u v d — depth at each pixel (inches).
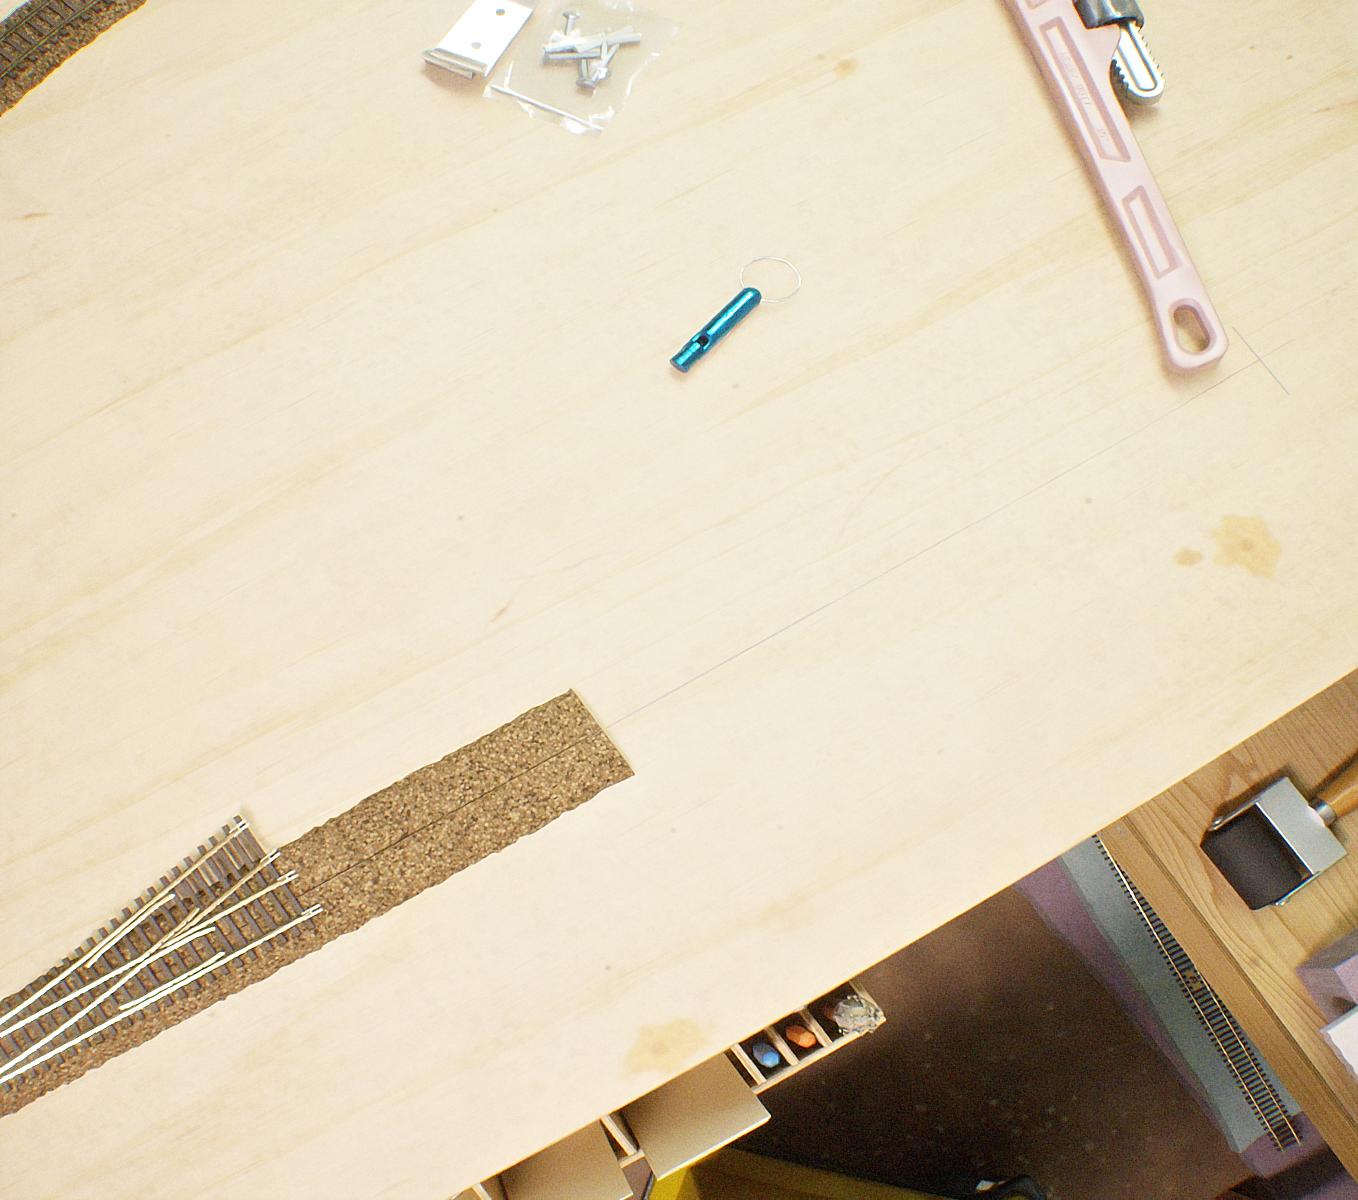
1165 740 28.63
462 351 30.00
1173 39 31.63
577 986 27.64
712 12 31.59
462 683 28.72
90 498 29.35
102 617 28.89
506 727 28.45
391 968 27.66
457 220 30.56
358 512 29.34
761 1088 31.61
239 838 28.10
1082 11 30.81
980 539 29.36
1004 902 68.75
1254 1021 38.70
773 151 30.93
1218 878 37.46
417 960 27.70
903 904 27.99
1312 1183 64.75
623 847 28.15
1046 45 30.66
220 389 29.81
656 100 31.14
